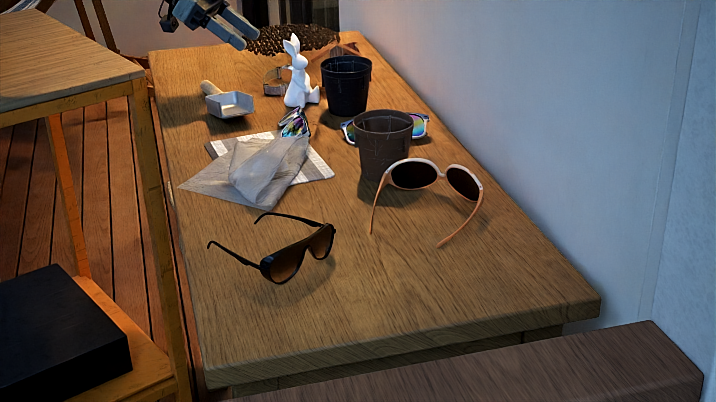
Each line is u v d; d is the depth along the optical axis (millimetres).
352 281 1070
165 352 2359
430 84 1582
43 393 1925
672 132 872
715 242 654
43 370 1905
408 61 1691
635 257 975
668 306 728
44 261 2783
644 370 693
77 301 2133
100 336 2006
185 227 1196
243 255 1129
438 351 1051
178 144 1439
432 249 1132
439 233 1167
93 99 1664
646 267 956
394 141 1262
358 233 1172
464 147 1406
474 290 1047
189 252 1138
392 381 688
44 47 1836
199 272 1095
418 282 1065
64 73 1691
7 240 2904
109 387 2005
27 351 1963
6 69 1719
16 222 3011
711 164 645
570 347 721
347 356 970
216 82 1691
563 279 1064
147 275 2698
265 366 947
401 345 983
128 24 4445
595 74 1003
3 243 2888
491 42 1283
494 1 1252
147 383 2014
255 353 950
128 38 4476
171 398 2195
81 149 3533
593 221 1058
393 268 1094
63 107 1633
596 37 989
